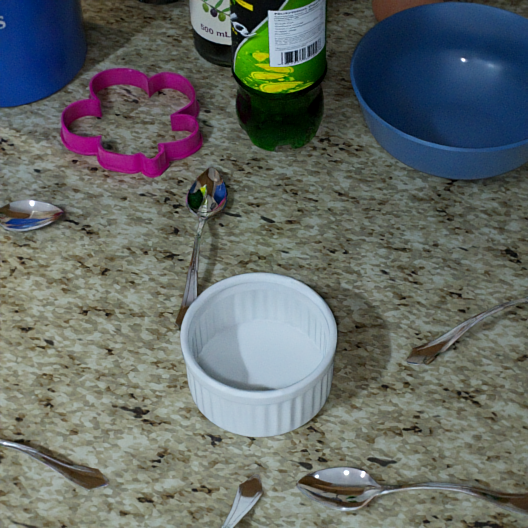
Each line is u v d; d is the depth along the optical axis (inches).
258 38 31.83
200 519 28.12
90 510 28.31
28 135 36.05
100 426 29.73
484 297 31.98
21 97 36.54
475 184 34.48
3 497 28.55
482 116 35.85
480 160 32.03
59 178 34.93
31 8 34.51
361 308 31.83
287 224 33.68
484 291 32.10
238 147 35.56
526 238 33.21
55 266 32.90
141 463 29.07
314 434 29.48
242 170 34.98
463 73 36.13
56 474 28.92
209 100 36.82
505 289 32.13
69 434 29.60
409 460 28.98
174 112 36.53
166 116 36.43
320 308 29.66
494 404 29.91
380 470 28.83
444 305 31.84
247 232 33.53
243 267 32.76
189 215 33.95
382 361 30.78
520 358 30.75
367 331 31.37
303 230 33.53
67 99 36.98
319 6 31.58
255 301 30.75
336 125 36.05
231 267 32.77
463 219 33.68
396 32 35.27
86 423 29.79
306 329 30.80
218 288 30.02
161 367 30.79
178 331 31.48
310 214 33.89
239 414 28.75
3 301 32.19
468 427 29.52
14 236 33.60
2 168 35.22
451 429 29.49
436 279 32.38
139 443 29.41
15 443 28.73
